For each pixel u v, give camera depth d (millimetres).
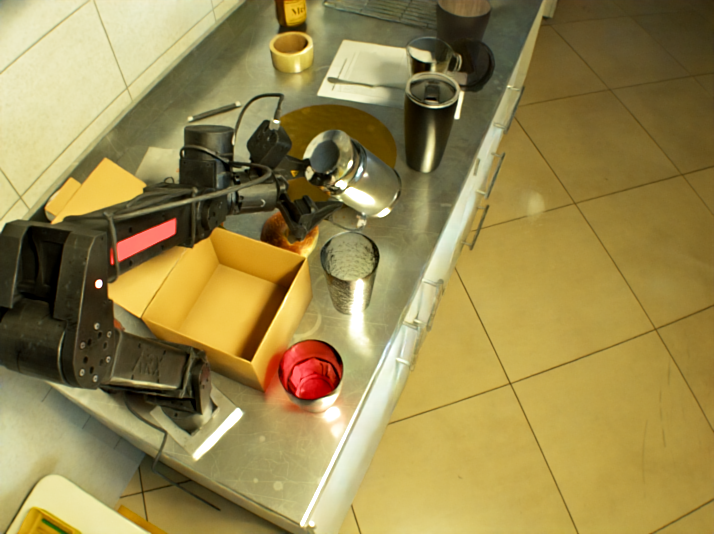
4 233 365
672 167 2182
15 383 944
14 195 809
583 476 1491
